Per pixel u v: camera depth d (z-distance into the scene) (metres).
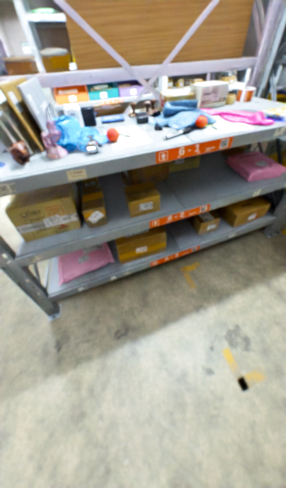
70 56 2.301
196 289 1.046
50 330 0.922
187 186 0.982
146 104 0.893
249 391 0.726
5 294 1.075
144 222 0.790
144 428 0.667
